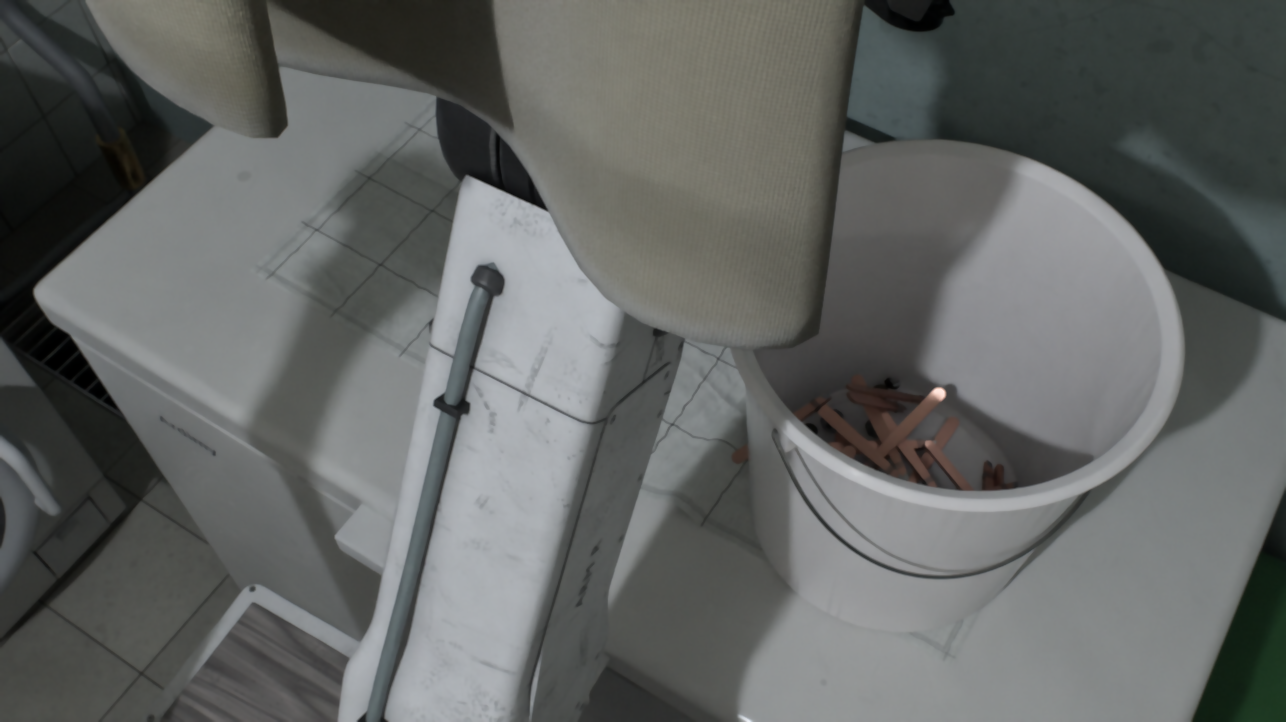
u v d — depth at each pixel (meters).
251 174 1.199
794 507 0.840
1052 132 1.229
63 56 2.028
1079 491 0.713
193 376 1.074
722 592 0.962
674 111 0.232
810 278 0.263
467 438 0.509
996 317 0.949
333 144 1.219
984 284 0.934
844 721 0.907
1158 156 1.181
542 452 0.495
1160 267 0.796
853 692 0.918
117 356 1.115
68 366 2.112
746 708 0.912
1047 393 0.940
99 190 2.314
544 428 0.491
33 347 2.125
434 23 0.302
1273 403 1.051
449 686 0.559
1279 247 1.179
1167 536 0.985
